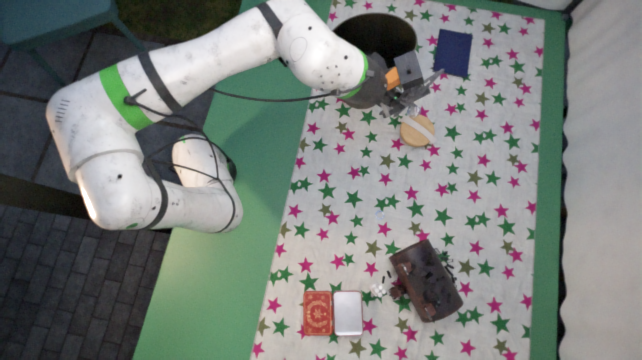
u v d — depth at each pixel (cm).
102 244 195.2
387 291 113.1
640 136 94.2
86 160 58.1
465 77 132.2
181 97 65.7
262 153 125.5
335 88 65.1
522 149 125.1
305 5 66.3
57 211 98.7
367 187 121.9
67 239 196.1
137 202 58.7
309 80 61.2
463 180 122.3
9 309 186.9
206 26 230.8
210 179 97.4
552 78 132.3
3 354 181.3
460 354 108.2
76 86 61.2
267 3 66.2
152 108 63.8
